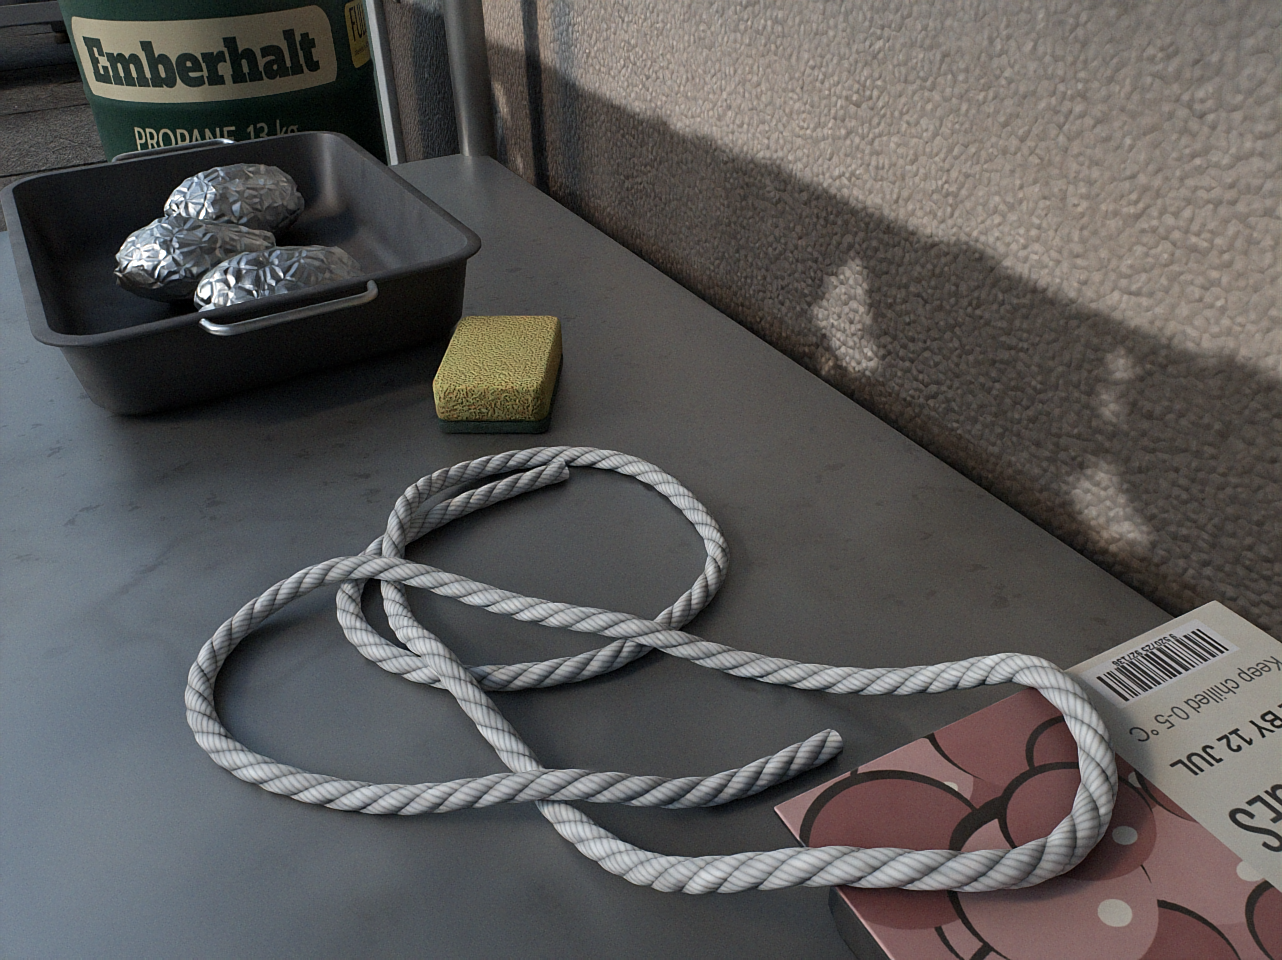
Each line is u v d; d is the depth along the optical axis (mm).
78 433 608
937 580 480
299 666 442
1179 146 456
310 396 639
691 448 580
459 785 366
